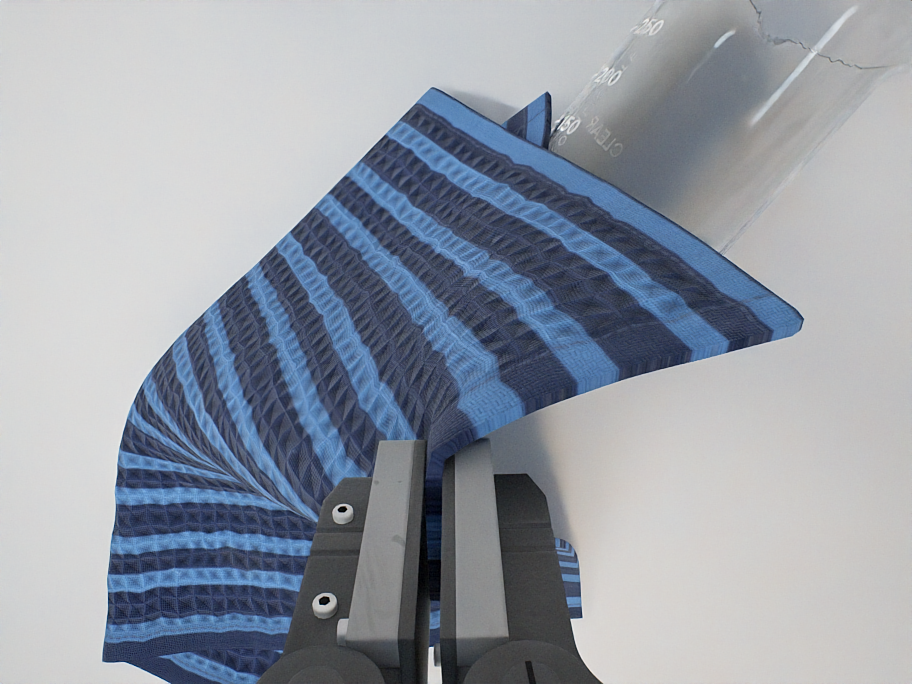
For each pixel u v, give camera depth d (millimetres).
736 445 246
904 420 242
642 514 250
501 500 88
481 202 176
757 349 242
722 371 244
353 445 128
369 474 121
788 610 251
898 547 246
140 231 250
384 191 209
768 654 253
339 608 72
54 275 253
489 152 193
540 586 74
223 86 243
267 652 260
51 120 248
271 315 196
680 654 254
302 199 246
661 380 245
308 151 244
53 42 245
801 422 244
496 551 73
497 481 91
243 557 254
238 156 246
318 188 245
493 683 57
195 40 242
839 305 240
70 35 245
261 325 194
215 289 251
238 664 260
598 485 250
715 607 252
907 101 232
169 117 246
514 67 238
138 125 246
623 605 254
